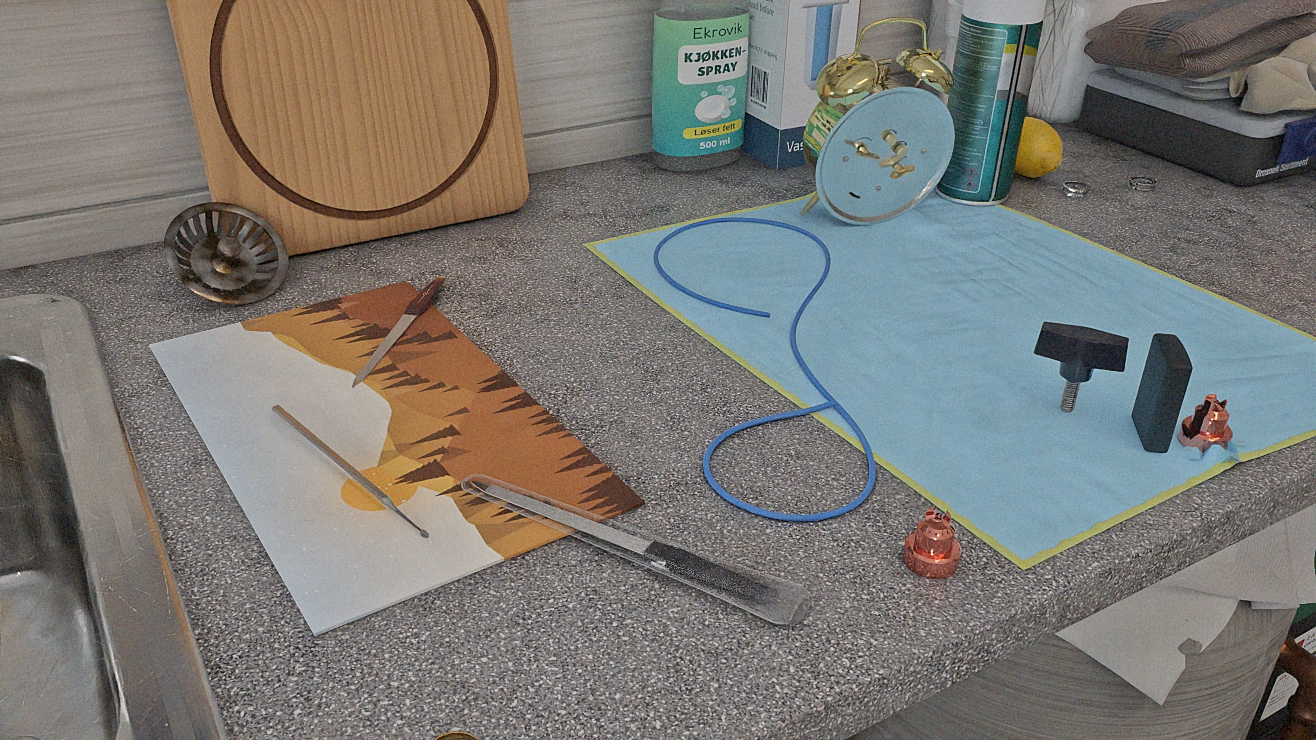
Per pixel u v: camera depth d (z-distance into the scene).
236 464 0.582
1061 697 0.868
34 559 0.753
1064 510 0.561
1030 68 0.865
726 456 0.599
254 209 0.783
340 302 0.745
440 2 0.809
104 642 0.474
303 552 0.522
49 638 0.710
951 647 0.482
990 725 0.908
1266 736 1.383
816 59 0.949
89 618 0.718
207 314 0.732
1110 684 0.853
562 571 0.516
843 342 0.710
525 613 0.492
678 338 0.713
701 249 0.833
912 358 0.693
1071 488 0.577
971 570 0.521
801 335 0.717
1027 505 0.564
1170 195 0.944
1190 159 0.993
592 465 0.586
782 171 0.982
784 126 0.966
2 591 0.745
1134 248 0.847
